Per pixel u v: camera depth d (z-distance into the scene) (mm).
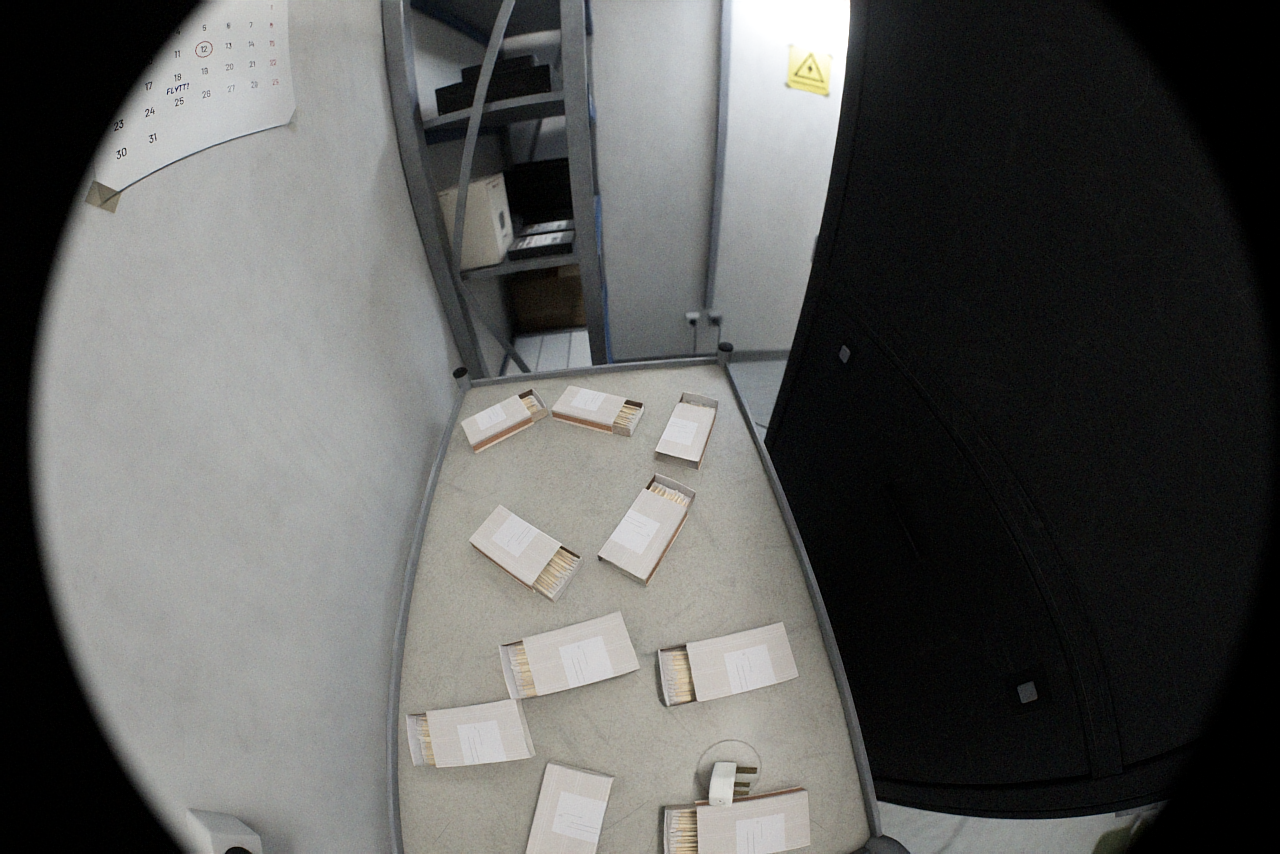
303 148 215
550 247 708
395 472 502
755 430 551
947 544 381
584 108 458
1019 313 244
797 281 1683
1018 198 198
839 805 216
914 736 371
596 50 831
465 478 502
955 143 246
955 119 227
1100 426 163
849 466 628
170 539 103
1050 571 212
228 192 131
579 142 504
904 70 255
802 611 374
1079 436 188
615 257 1504
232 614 153
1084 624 153
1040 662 197
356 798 192
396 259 498
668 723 296
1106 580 141
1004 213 223
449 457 529
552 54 816
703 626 369
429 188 510
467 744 251
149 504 85
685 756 272
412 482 552
